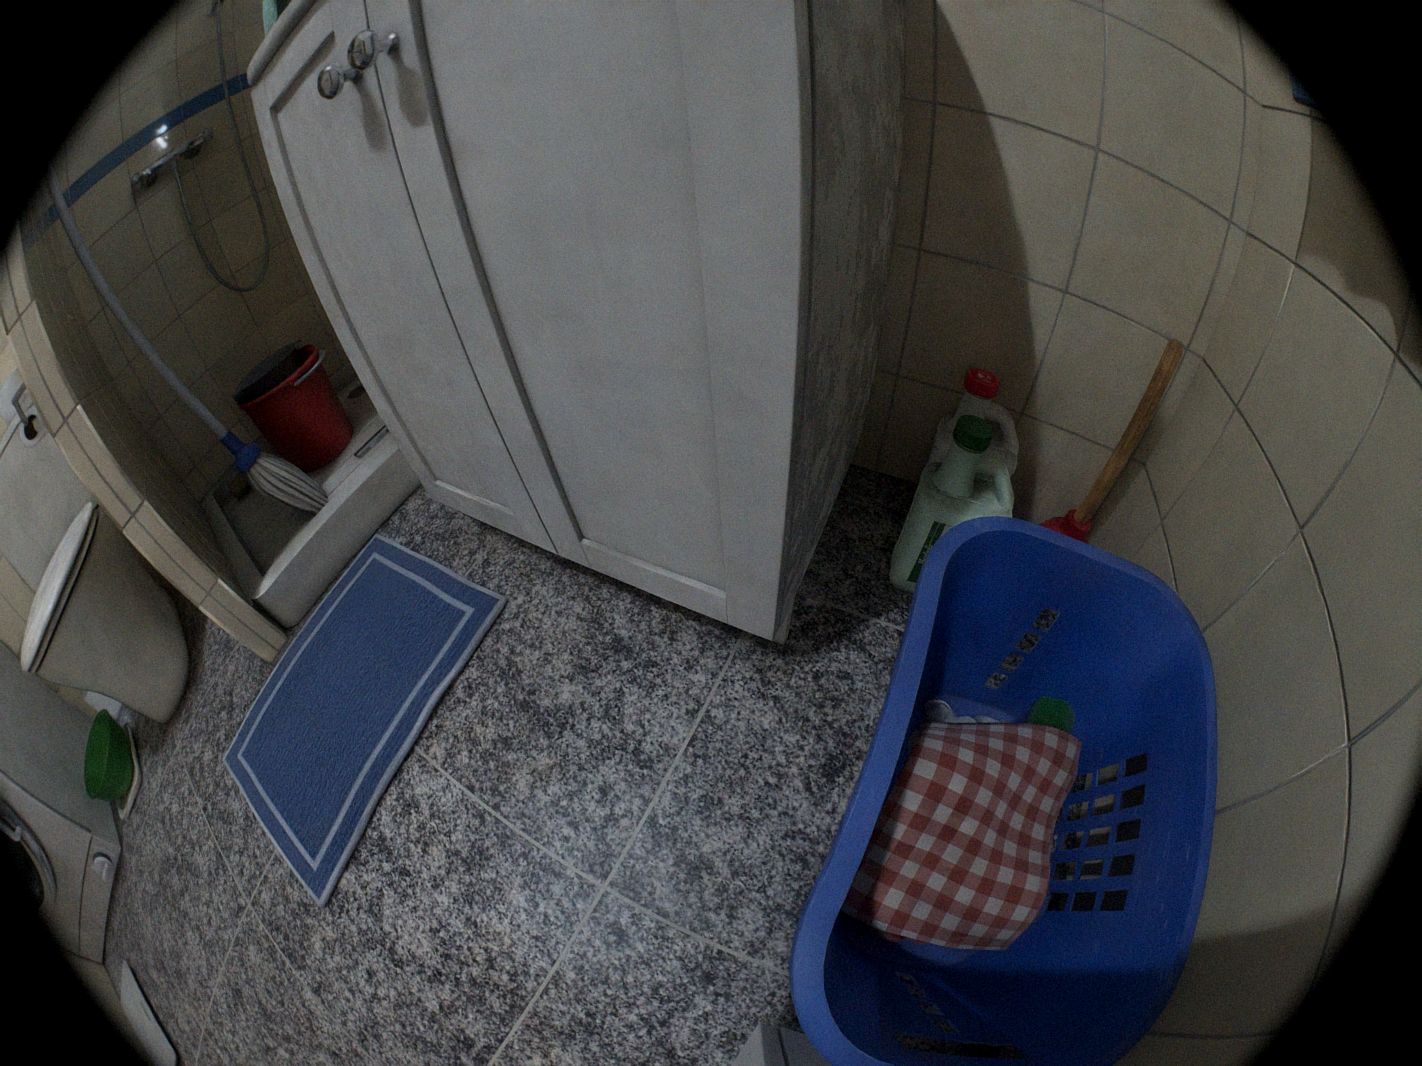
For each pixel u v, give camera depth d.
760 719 0.544
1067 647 0.400
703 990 0.345
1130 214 0.285
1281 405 0.184
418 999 0.310
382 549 0.760
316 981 0.287
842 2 0.118
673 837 0.461
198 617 0.705
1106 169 0.265
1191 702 0.243
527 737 0.546
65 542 0.281
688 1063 0.284
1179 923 0.127
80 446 0.203
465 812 0.481
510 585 0.702
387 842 0.446
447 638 0.631
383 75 0.153
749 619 0.484
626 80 0.150
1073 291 0.404
